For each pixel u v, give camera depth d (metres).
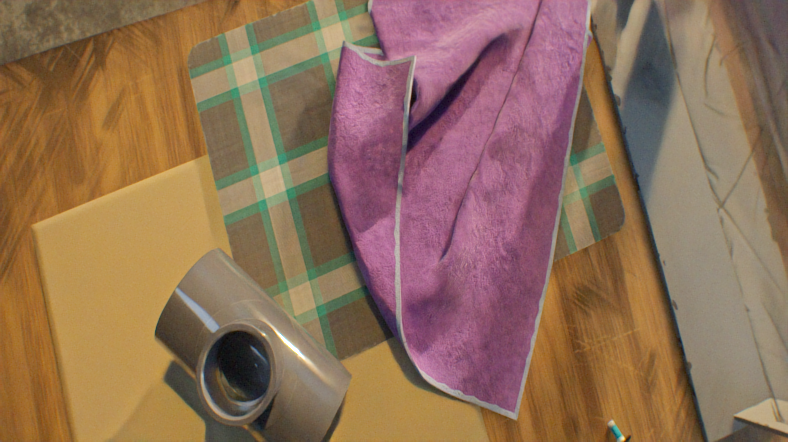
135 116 0.367
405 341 0.336
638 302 0.379
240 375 0.333
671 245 0.382
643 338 0.376
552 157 0.382
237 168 0.365
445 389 0.353
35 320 0.344
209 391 0.266
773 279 0.385
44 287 0.347
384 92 0.364
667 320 0.379
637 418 0.368
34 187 0.355
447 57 0.359
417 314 0.357
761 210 0.391
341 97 0.362
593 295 0.377
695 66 0.402
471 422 0.358
